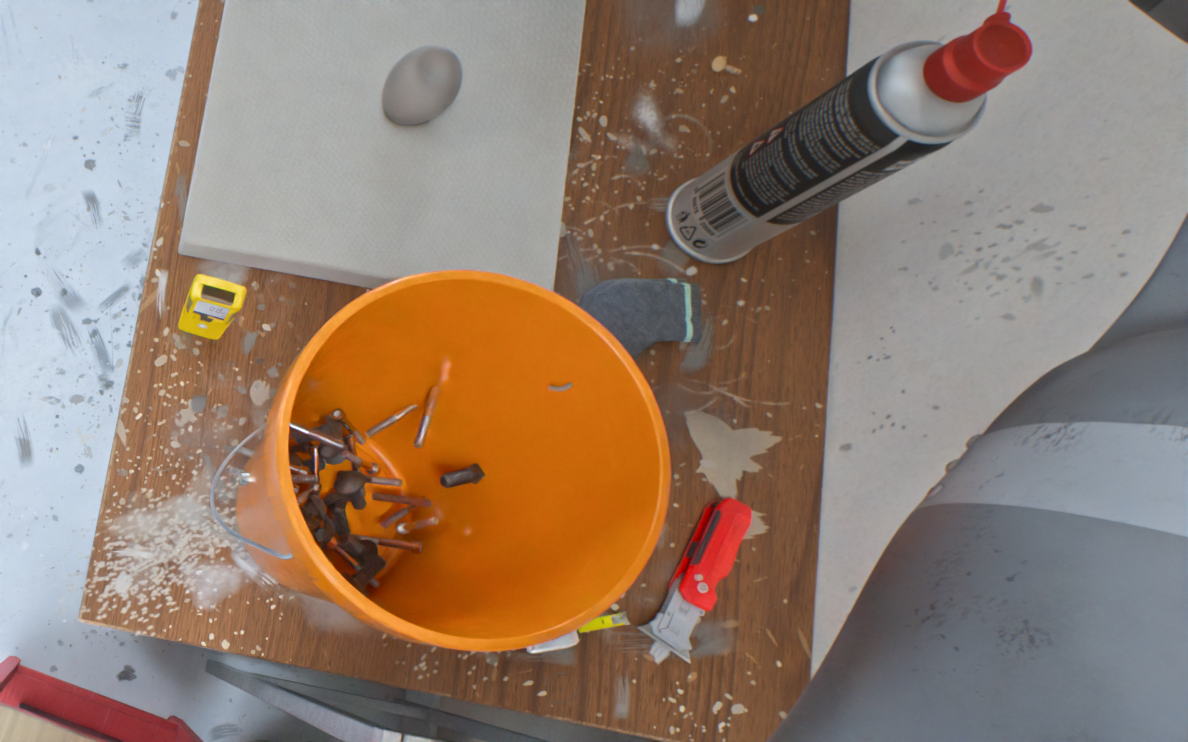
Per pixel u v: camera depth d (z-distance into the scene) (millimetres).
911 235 689
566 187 771
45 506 1543
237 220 743
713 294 750
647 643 701
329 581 447
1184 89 523
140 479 736
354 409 689
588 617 437
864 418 698
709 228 723
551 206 737
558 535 518
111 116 1672
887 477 668
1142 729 202
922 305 667
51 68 1693
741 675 694
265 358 752
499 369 544
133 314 1601
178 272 768
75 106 1677
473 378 569
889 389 681
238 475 682
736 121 777
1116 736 207
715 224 716
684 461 726
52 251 1627
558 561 503
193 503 731
